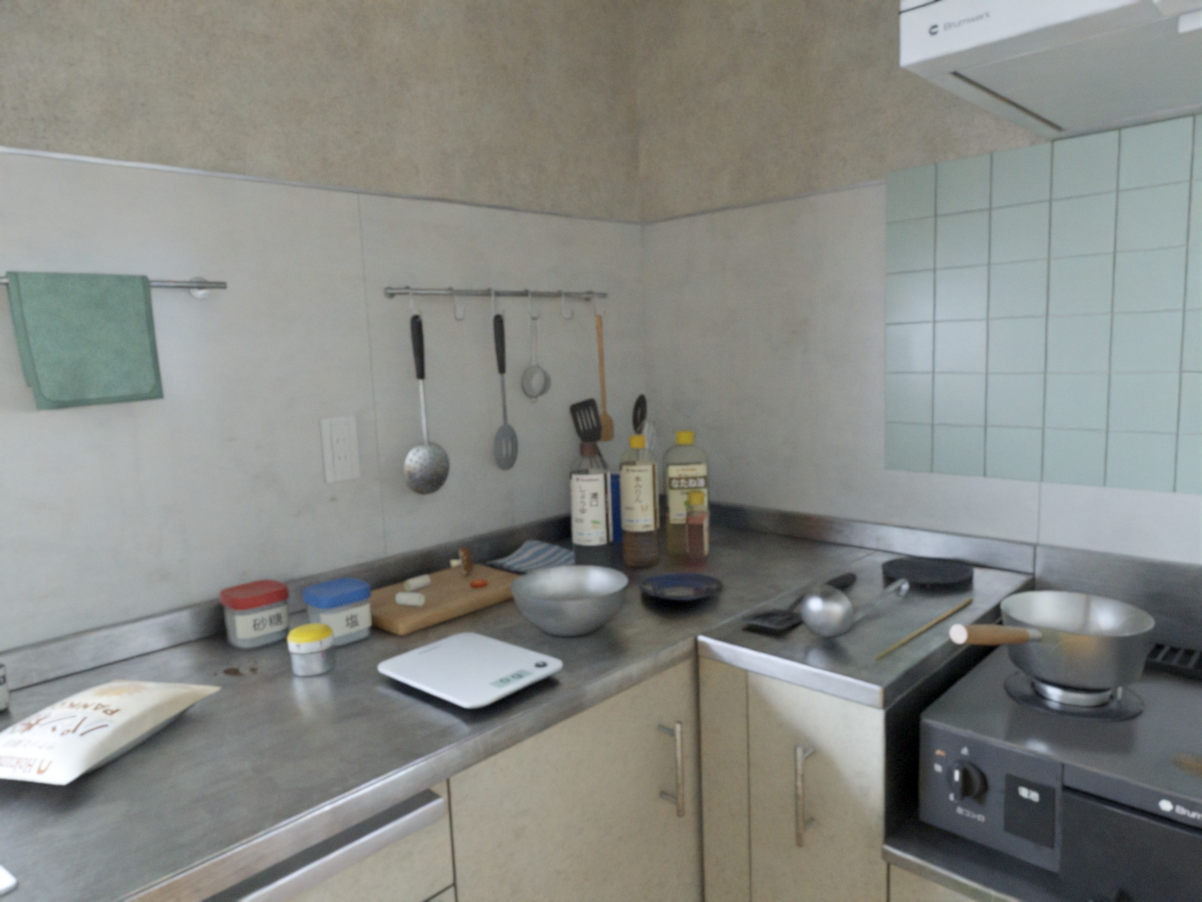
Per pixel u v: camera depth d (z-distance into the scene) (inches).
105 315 45.27
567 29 72.58
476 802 38.99
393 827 34.11
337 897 33.91
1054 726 40.37
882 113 62.97
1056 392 56.56
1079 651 40.29
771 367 72.60
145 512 50.05
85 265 46.93
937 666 46.28
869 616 51.21
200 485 52.29
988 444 60.17
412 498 63.85
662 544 71.43
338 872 32.38
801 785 44.44
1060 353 56.09
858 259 65.66
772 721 47.26
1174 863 34.31
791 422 71.86
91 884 27.97
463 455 67.14
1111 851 35.97
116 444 48.66
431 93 62.92
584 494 59.57
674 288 79.15
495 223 68.01
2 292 44.21
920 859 40.83
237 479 53.96
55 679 46.37
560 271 73.65
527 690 42.28
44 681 46.04
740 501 76.77
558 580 54.57
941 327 61.52
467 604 54.78
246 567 54.76
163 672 46.75
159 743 38.09
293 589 56.31
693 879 52.70
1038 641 41.35
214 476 52.88
